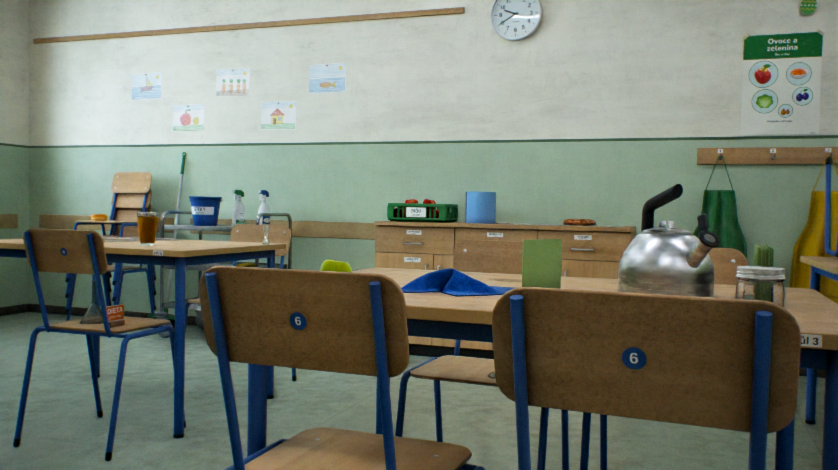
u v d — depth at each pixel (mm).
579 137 4813
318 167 5444
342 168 5380
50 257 2797
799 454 2953
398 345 1135
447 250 4658
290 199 5529
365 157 5318
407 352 1134
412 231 4732
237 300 1216
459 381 2110
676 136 4616
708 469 2755
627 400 952
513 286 1773
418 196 5192
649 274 1558
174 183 5869
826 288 4306
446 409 3509
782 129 4414
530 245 1614
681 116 4603
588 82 4784
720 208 4486
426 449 1487
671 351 914
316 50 5424
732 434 3203
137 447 2879
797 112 4386
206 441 2966
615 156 4741
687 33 4579
